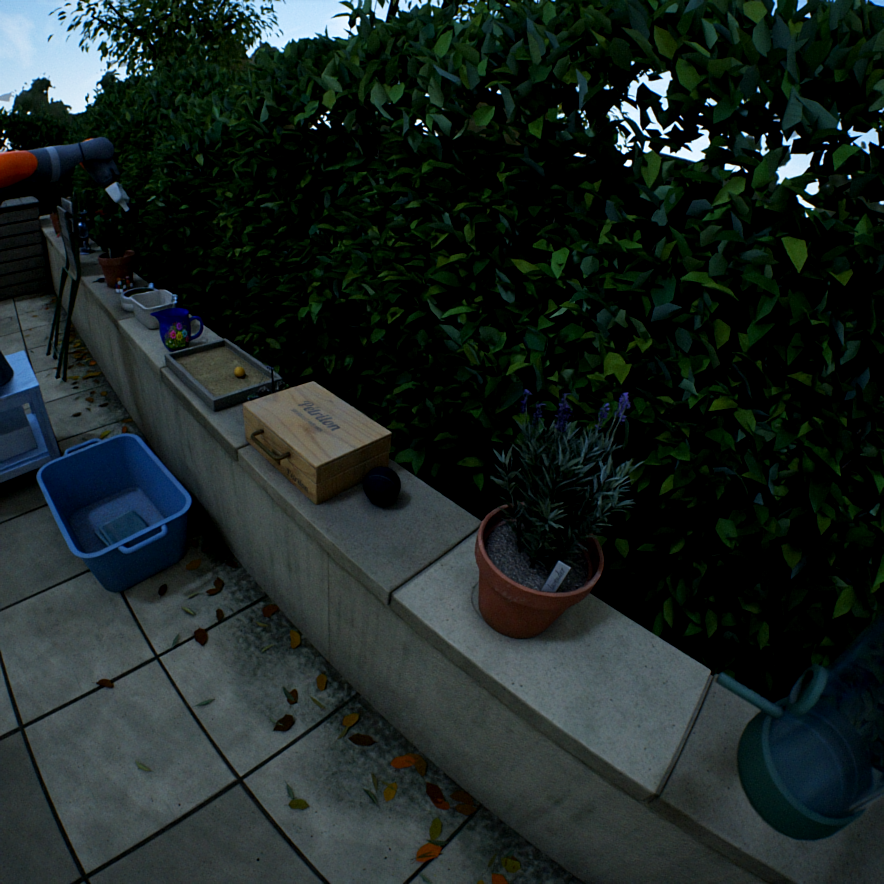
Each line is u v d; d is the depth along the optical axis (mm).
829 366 569
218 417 1093
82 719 852
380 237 1102
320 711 1024
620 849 598
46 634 1009
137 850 645
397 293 1136
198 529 1471
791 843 388
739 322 689
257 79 1247
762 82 489
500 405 954
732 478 854
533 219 985
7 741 738
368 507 904
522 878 721
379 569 775
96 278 1939
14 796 643
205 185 1732
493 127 866
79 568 1226
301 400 1025
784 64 456
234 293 1925
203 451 1276
